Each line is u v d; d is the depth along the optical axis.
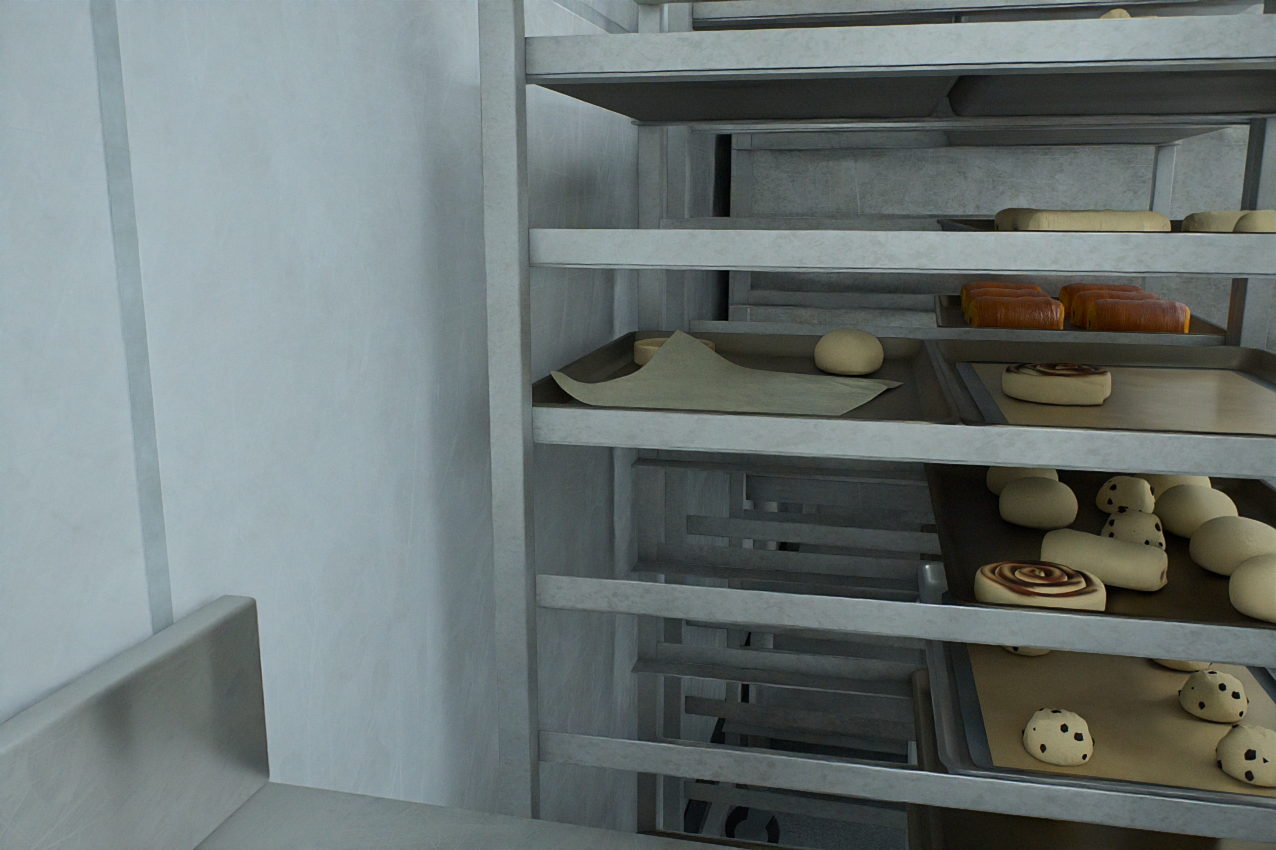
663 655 1.301
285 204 0.576
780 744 2.347
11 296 0.401
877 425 0.719
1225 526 0.854
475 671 0.880
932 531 1.769
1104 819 0.741
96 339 0.445
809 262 0.707
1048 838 0.936
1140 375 1.032
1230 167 1.667
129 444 0.467
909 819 1.149
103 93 0.442
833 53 0.678
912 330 1.267
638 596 0.780
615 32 1.198
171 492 0.496
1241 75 0.722
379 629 0.708
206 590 0.525
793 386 0.974
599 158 1.161
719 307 1.988
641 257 0.730
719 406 0.878
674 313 1.313
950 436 0.710
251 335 0.551
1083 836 0.939
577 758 0.818
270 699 0.585
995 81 0.761
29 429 0.412
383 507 0.705
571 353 1.096
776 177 1.831
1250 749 0.778
